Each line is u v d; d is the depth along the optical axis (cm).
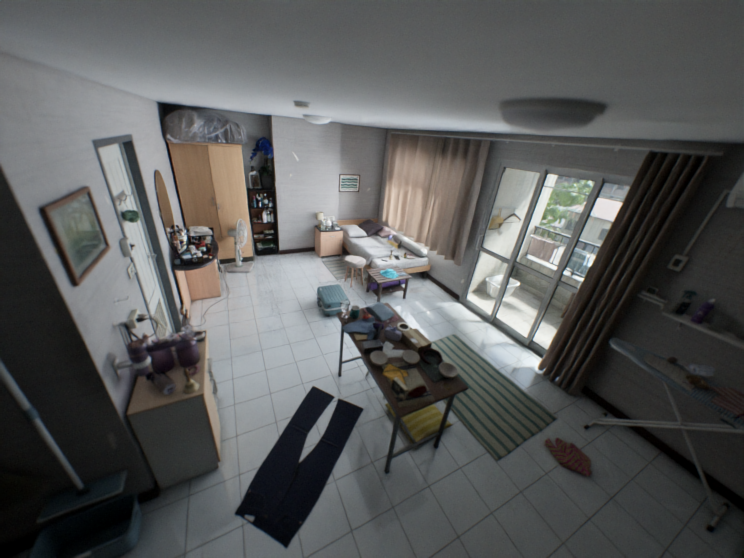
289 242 528.0
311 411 239.1
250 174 475.8
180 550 156.4
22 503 132.0
